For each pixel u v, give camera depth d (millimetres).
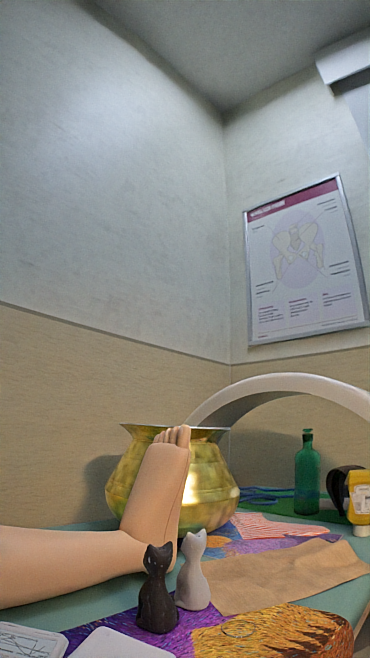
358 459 1011
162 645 247
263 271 1509
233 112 1984
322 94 1507
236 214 1727
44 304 881
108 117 1209
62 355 894
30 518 709
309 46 1486
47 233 925
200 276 1467
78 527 623
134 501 453
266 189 1626
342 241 1266
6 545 288
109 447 945
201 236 1538
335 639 239
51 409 834
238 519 715
